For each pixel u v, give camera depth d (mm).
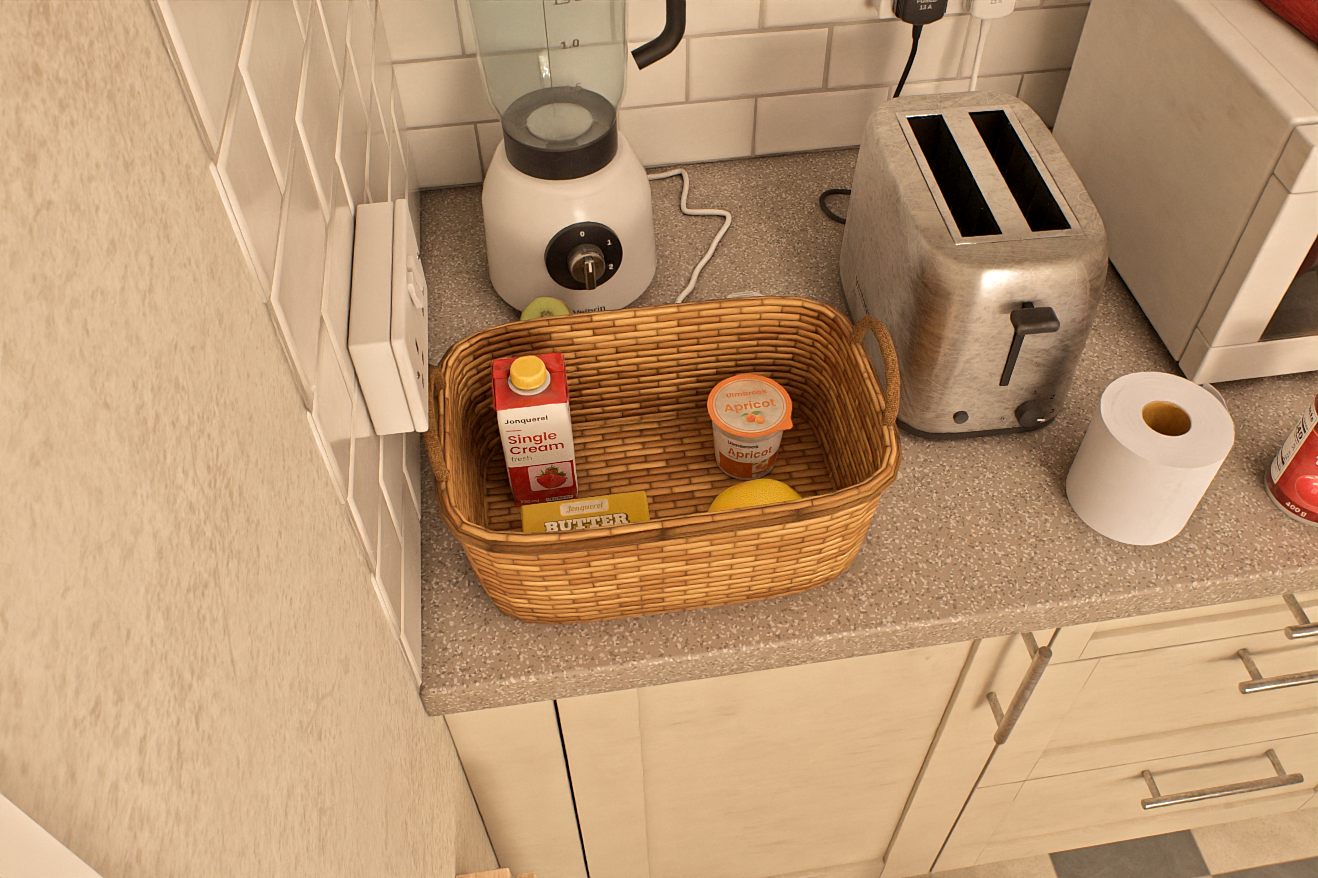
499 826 1098
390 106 1006
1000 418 919
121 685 299
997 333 843
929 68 1164
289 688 463
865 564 859
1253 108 830
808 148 1221
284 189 546
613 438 939
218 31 457
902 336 887
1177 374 992
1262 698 1171
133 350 336
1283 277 870
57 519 273
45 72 296
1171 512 834
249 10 522
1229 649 1041
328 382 596
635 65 1110
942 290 823
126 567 312
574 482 876
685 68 1123
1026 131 919
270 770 423
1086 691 1082
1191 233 932
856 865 1378
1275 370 962
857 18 1106
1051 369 881
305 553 519
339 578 584
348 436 632
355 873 538
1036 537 874
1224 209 882
